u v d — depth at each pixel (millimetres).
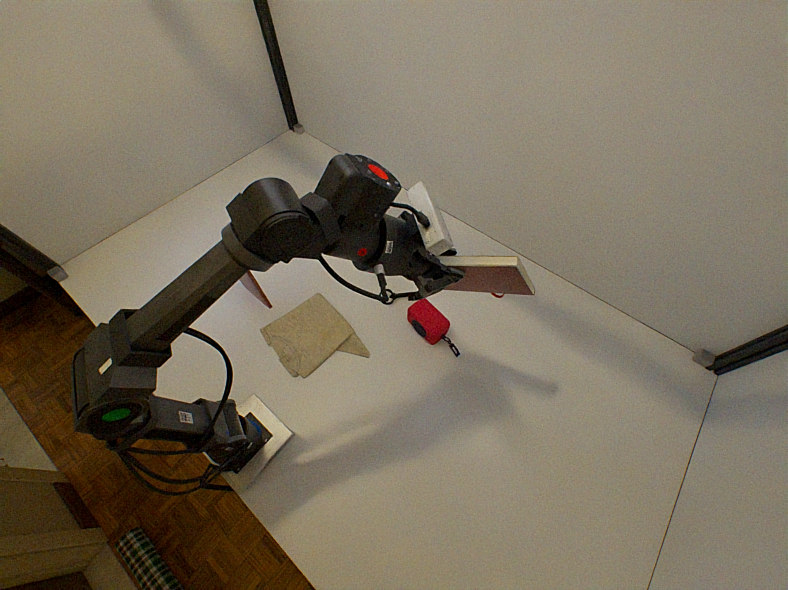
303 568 633
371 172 328
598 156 699
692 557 581
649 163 649
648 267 789
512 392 805
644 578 630
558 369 835
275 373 826
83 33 779
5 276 1782
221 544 1347
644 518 677
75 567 1253
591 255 865
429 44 773
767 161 545
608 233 796
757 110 515
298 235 320
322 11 904
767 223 597
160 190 1092
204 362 840
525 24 630
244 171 1212
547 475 715
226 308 920
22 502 1207
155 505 1415
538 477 713
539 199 854
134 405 369
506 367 837
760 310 698
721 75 515
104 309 917
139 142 976
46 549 1118
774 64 477
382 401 792
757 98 507
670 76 551
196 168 1142
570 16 581
